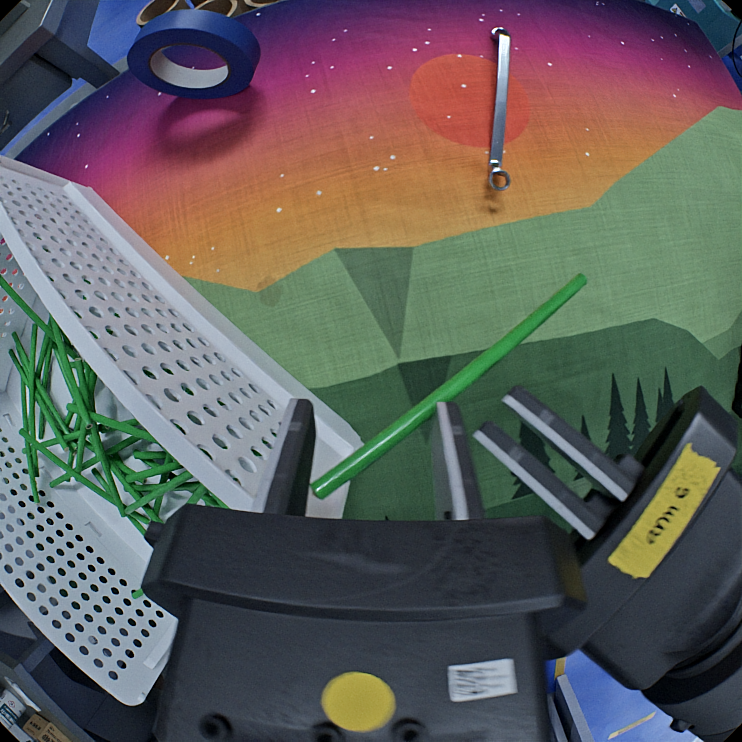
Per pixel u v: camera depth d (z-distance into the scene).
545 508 0.322
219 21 0.178
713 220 0.272
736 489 0.077
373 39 0.270
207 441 0.164
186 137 0.292
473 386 0.311
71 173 0.300
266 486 0.103
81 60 0.310
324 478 0.131
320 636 0.062
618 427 0.308
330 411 0.312
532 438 0.314
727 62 0.748
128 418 0.321
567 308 0.298
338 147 0.289
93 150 0.296
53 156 0.298
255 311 0.312
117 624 0.247
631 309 0.294
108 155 0.296
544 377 0.306
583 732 0.820
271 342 0.314
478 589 0.067
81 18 0.289
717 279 0.281
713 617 0.065
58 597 0.216
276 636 0.061
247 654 0.057
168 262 0.309
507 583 0.068
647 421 0.306
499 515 0.325
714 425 0.085
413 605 0.065
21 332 0.312
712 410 0.091
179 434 0.138
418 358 0.310
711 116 0.248
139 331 0.193
